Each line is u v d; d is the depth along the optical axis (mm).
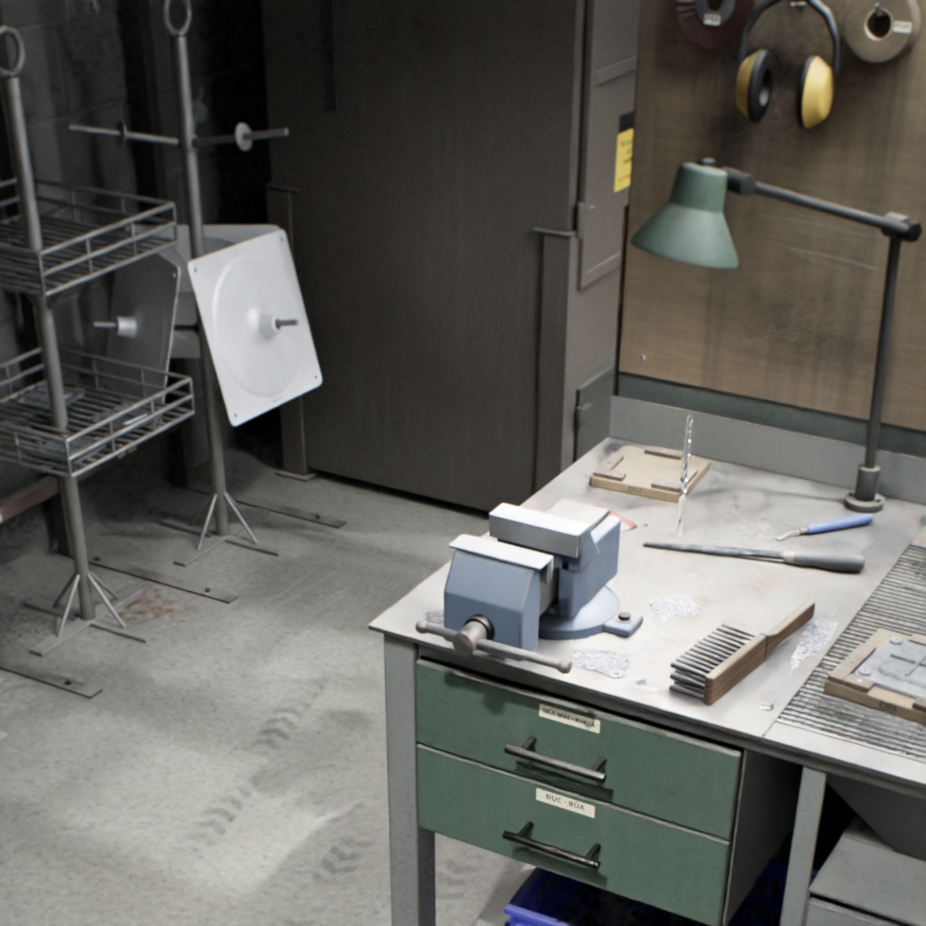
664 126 2345
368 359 4300
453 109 3824
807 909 2009
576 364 4066
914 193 2222
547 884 2781
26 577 4079
